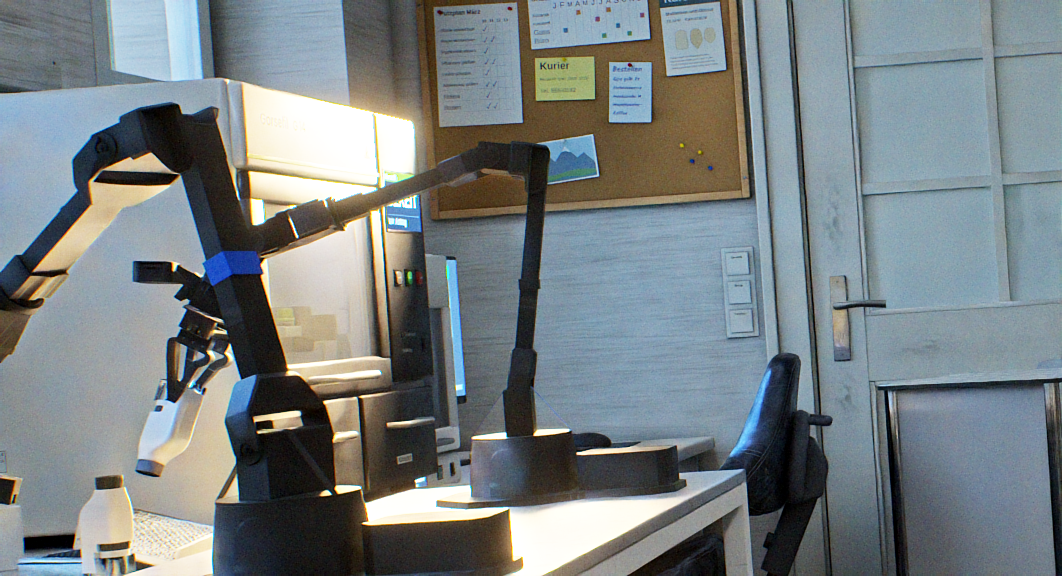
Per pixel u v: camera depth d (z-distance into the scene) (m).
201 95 2.425
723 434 4.654
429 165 4.654
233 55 4.385
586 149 4.635
